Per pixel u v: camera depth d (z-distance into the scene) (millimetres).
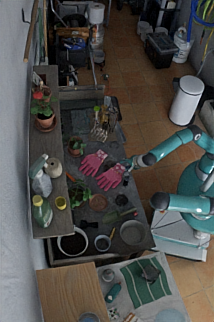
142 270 1030
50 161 943
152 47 4020
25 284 485
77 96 1965
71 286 618
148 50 4171
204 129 3148
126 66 3881
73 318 526
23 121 1040
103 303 595
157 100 3416
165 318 831
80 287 624
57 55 2650
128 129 2897
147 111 3208
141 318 816
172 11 4987
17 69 990
